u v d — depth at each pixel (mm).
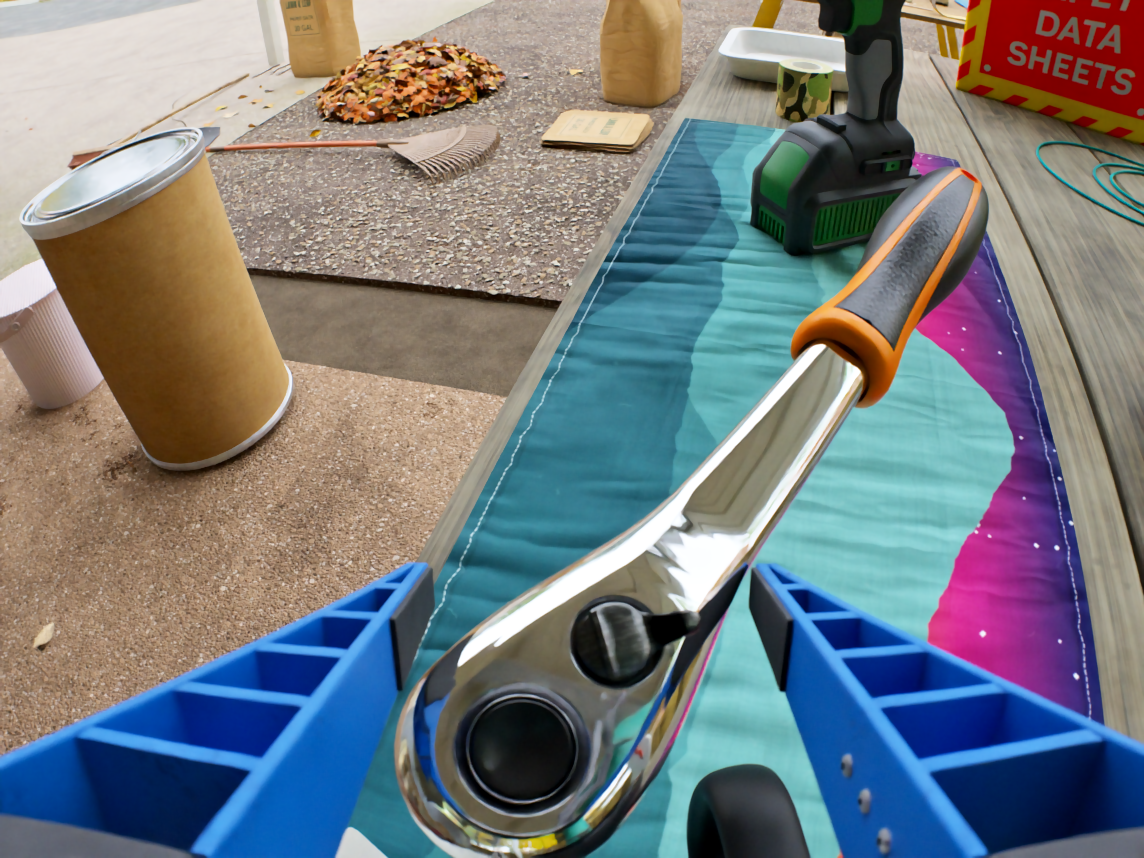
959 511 273
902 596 246
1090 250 442
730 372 343
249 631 1218
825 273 409
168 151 1237
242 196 2675
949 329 366
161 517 1424
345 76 3322
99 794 67
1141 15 571
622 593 126
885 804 67
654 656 121
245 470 1523
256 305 1522
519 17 4996
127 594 1272
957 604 241
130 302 1222
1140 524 260
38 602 1248
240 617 1240
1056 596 238
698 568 132
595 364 351
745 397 330
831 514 276
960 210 192
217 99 3974
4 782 57
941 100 692
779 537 270
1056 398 323
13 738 1022
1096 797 63
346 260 2204
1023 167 555
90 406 1723
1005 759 63
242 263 1468
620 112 3114
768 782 136
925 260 180
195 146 1223
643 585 127
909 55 850
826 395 159
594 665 119
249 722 80
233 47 5369
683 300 390
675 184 503
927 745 79
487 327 1932
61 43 8555
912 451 299
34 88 5794
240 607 1257
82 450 1593
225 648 1190
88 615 1231
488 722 112
